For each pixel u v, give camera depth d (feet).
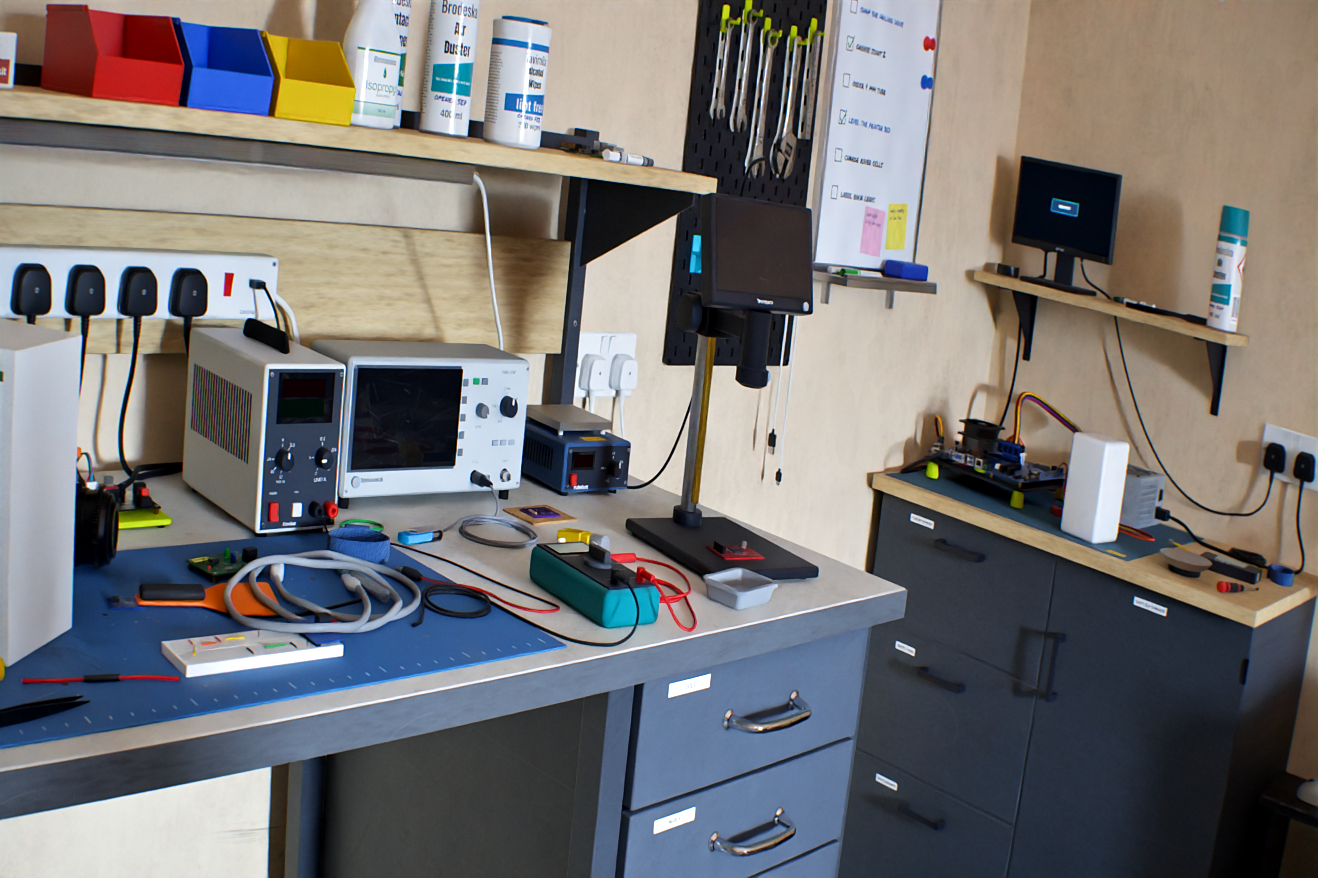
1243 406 9.460
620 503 6.532
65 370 3.751
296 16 5.955
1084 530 8.836
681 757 5.159
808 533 9.462
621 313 7.783
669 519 6.149
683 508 6.115
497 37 6.044
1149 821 8.474
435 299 6.643
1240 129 9.396
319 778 6.379
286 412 5.059
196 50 5.214
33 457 3.625
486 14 6.735
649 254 7.870
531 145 6.112
